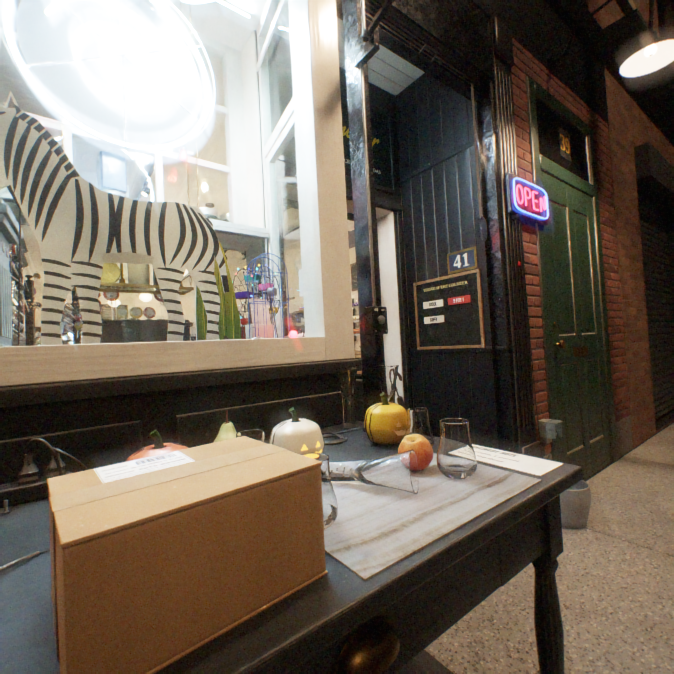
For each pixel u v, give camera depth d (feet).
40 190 3.405
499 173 7.176
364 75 5.115
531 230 7.743
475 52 6.813
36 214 3.379
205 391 3.321
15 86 9.243
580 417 8.727
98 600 0.927
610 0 7.786
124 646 0.958
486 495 1.995
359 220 5.165
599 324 9.758
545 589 2.366
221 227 6.205
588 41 10.242
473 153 7.616
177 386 3.120
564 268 8.641
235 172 7.286
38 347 2.635
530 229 7.719
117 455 2.854
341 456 2.871
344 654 1.347
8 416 2.519
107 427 2.826
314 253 4.276
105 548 0.944
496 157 7.149
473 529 1.666
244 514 1.195
